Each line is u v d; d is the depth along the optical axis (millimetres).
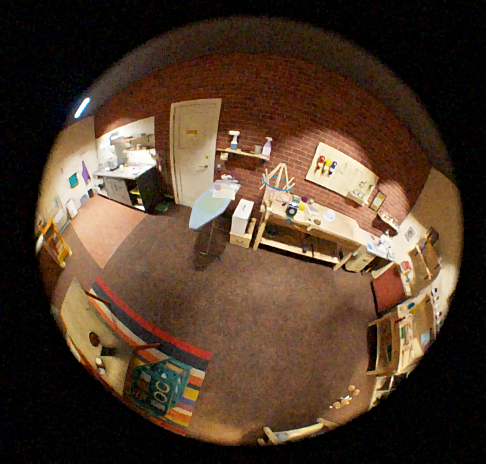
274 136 1526
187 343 1070
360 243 1562
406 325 601
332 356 1058
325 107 1040
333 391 577
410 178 1015
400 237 1614
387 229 1843
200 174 2168
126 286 1279
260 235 1988
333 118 1108
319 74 697
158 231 2115
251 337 1284
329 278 2056
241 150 1641
